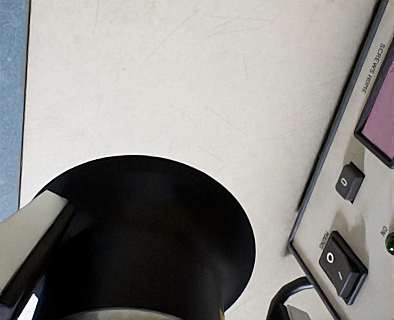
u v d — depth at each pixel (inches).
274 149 7.89
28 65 6.12
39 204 3.16
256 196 8.31
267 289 9.69
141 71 6.57
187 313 2.87
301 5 6.70
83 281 2.98
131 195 3.56
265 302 9.89
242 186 8.11
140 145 7.17
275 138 7.77
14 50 5.90
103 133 6.90
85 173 3.63
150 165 3.62
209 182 3.72
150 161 3.61
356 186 6.95
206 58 6.73
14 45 5.87
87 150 6.97
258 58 6.95
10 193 6.91
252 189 8.21
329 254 7.35
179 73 6.73
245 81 7.08
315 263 7.88
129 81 6.60
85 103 6.59
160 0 6.14
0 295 2.27
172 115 7.05
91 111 6.67
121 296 2.81
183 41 6.51
